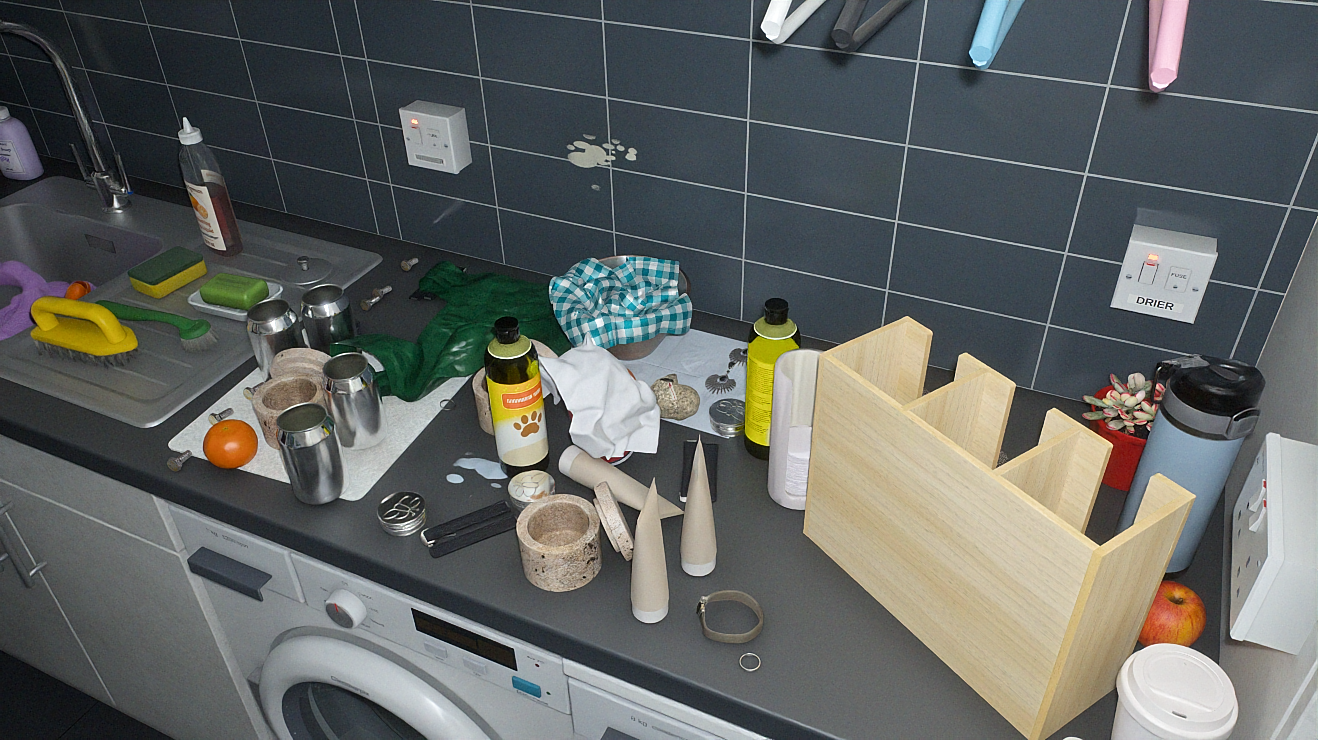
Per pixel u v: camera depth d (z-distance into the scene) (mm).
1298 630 739
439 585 1088
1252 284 1141
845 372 964
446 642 1208
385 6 1461
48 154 2036
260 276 1635
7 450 1461
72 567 1605
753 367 1164
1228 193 1099
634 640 1021
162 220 1794
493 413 1169
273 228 1756
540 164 1495
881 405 934
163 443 1292
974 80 1151
